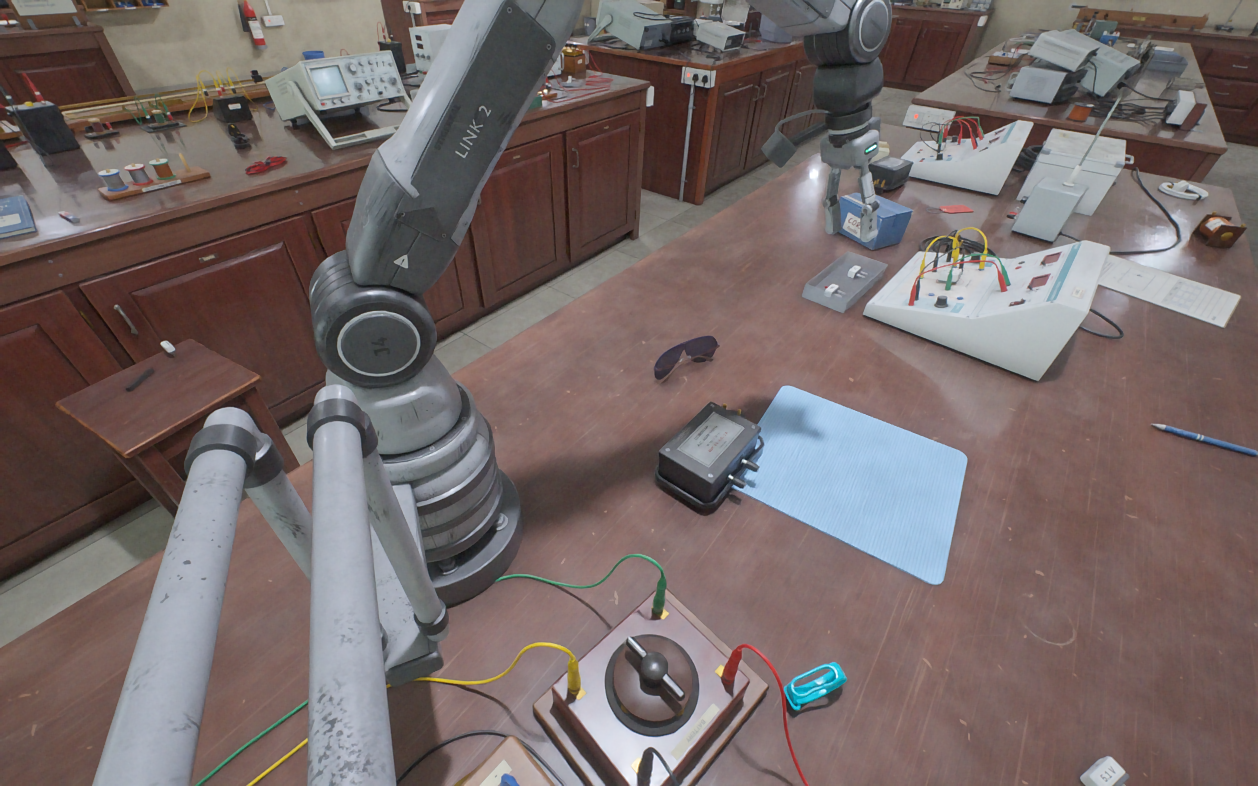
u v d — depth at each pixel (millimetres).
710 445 735
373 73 1912
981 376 981
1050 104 2658
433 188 392
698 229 1436
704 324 1088
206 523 177
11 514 1464
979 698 563
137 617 606
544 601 632
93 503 1612
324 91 1819
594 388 928
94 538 1681
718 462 714
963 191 1704
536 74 380
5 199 1440
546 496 749
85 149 1798
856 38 479
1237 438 873
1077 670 588
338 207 1814
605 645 534
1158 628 626
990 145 1662
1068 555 698
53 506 1533
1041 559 692
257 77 2363
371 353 436
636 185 3160
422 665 393
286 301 1810
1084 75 2699
